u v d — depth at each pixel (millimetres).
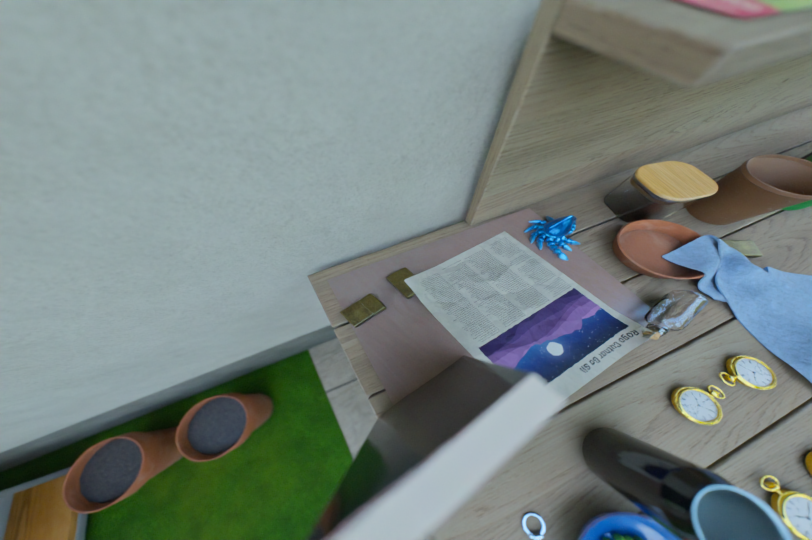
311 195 250
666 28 116
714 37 107
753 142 508
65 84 119
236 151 180
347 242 368
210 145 170
